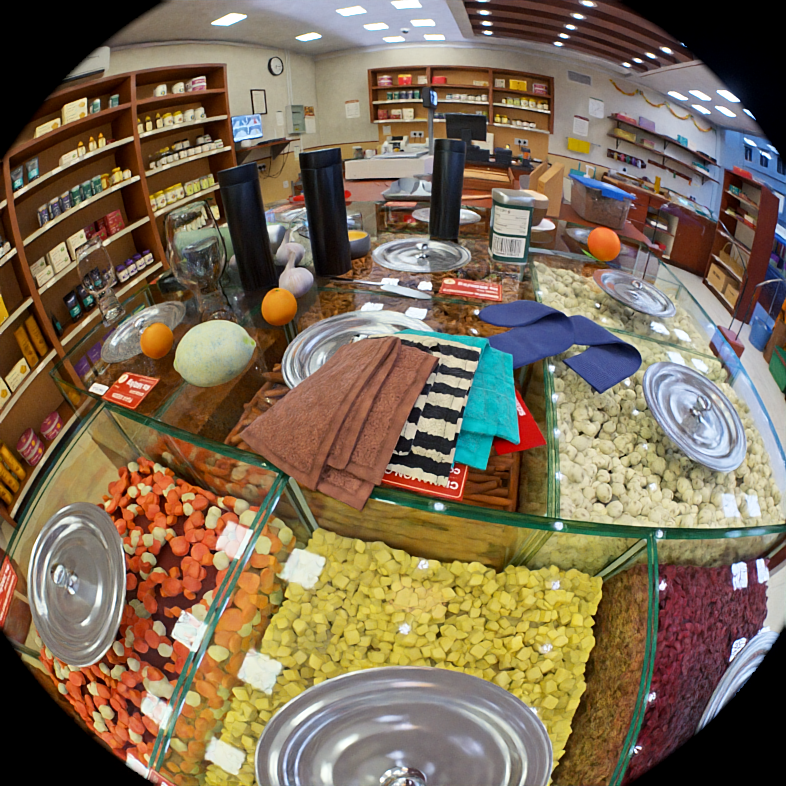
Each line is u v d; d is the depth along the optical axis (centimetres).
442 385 29.1
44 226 93.6
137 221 166.1
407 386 27.1
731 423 28.3
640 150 280.8
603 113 267.4
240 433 29.7
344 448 26.1
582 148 313.3
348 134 396.0
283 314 42.5
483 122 220.0
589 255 63.0
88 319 149.5
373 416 26.5
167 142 181.8
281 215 96.6
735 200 195.2
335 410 26.9
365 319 45.2
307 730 13.1
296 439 27.3
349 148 412.0
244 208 44.3
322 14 155.6
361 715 14.6
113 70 82.5
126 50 76.8
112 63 75.7
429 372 27.5
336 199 47.1
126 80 91.5
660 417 29.9
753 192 154.8
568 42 160.4
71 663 10.9
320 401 28.0
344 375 28.6
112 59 72.3
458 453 27.7
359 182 138.5
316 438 26.7
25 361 119.8
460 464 28.0
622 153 296.7
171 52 120.1
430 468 26.7
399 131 377.9
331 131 396.3
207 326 33.0
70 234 132.5
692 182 268.7
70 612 15.6
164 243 225.3
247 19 127.3
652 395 32.4
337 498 25.8
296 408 29.0
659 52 87.2
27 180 73.1
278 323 43.4
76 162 94.8
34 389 130.3
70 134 84.1
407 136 374.0
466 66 268.3
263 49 216.5
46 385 141.0
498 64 268.6
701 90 106.9
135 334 49.7
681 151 245.4
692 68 76.6
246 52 198.6
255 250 49.6
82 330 167.2
